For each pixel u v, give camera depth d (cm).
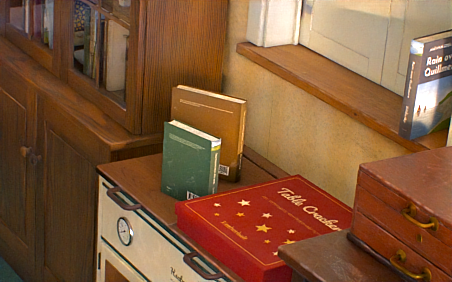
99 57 314.7
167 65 301.3
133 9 292.7
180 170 265.6
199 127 278.5
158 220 260.2
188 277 255.0
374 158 268.6
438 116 253.0
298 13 298.3
